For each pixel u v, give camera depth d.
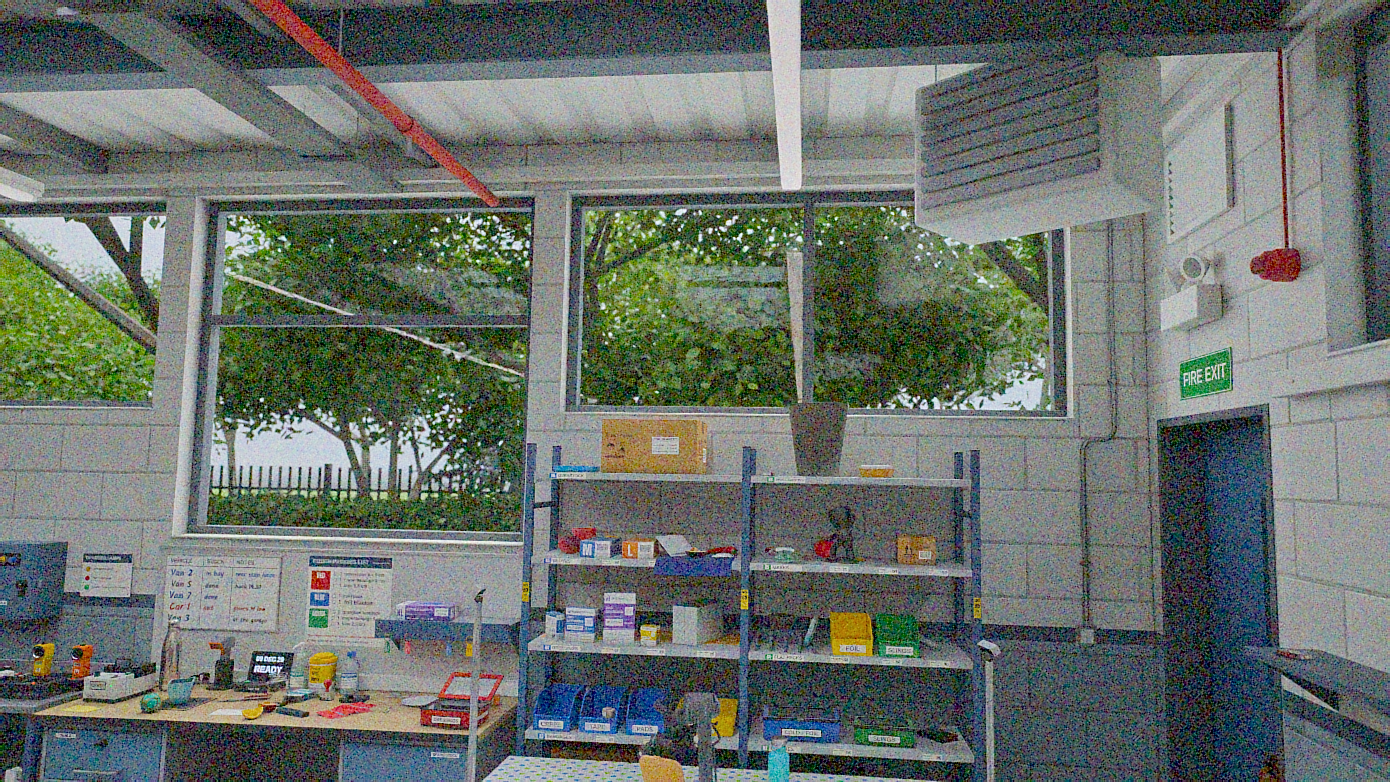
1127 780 3.648
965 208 3.080
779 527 3.900
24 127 3.964
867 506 3.865
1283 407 2.713
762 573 3.891
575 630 3.591
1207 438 3.557
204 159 4.379
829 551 3.697
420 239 8.577
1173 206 3.514
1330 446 2.474
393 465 10.746
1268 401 2.803
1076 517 3.765
